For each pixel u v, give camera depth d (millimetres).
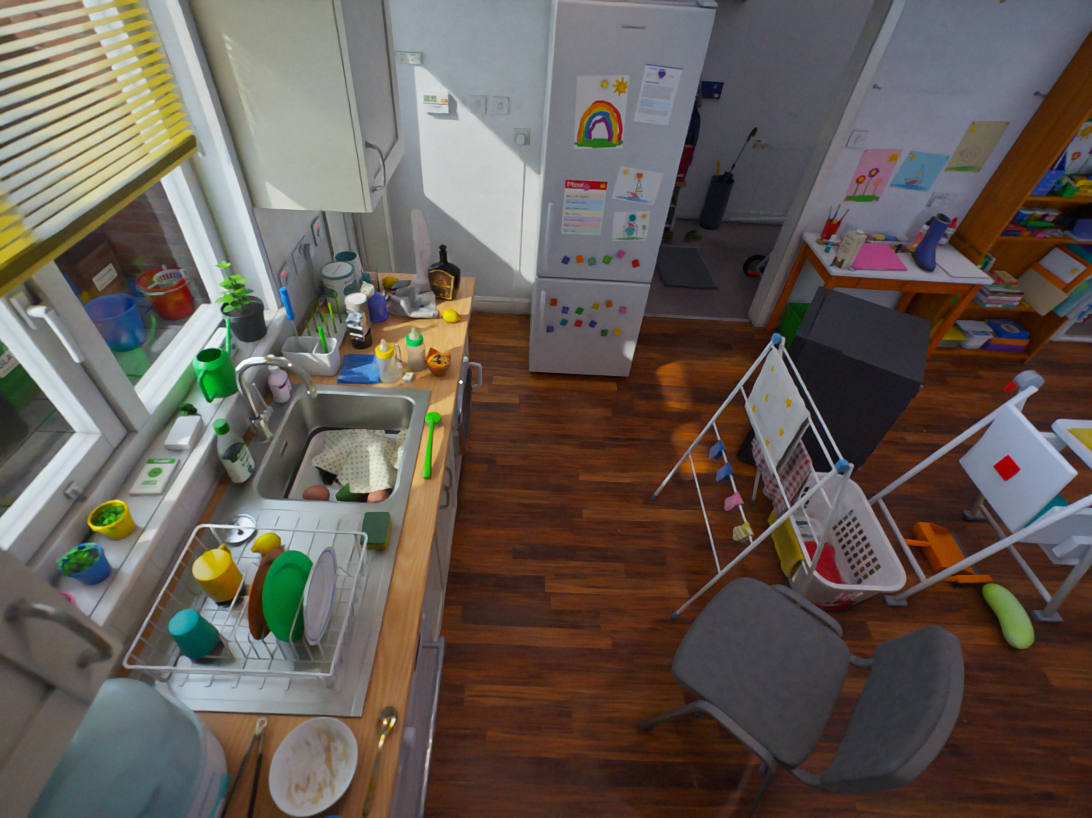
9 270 894
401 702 1105
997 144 2893
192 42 1267
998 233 2943
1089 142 2855
